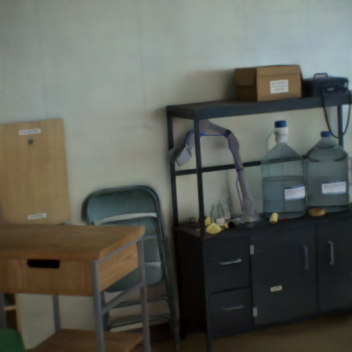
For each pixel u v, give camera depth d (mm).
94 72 5275
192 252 5330
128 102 5378
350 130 6016
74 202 5316
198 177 5120
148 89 5419
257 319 5380
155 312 5604
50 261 4243
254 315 5368
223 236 5210
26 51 5104
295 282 5456
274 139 5797
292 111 5825
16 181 5147
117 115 5360
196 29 5497
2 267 3895
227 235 5220
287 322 5464
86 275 3765
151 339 5608
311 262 5484
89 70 5261
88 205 5279
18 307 4831
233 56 5616
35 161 5178
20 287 3881
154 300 5356
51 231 4196
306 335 5555
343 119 5985
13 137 5112
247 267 5313
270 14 5684
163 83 5452
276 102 5261
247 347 5409
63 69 5200
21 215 5181
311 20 5805
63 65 5197
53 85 5187
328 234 5510
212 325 5265
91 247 3829
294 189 5497
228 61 5606
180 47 5469
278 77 5354
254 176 5770
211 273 5224
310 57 5833
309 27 5805
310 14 5797
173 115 5347
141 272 4215
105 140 5348
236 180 5722
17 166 5140
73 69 5223
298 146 5872
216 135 5450
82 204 5337
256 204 5799
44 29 5130
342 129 5911
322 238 5496
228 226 5320
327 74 5554
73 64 5220
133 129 5410
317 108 5896
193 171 5526
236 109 5167
